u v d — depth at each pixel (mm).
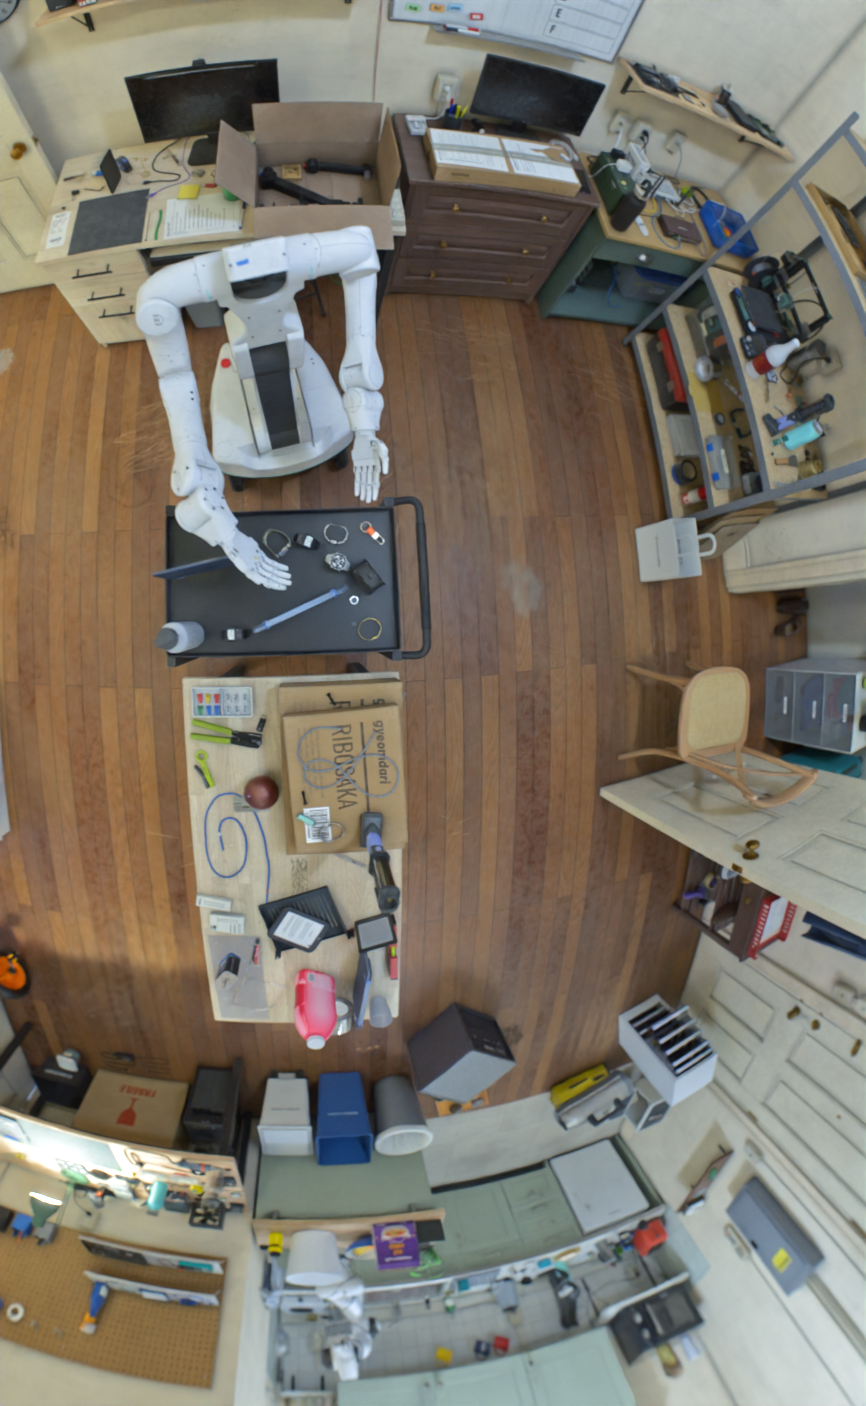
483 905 1907
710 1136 796
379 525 1354
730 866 1064
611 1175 1089
